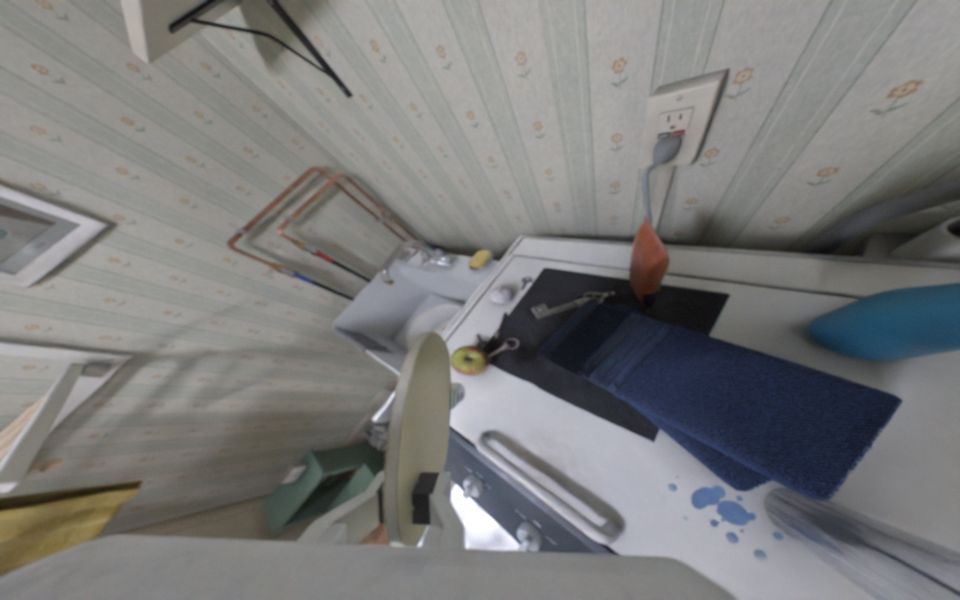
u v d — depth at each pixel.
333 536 0.084
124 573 0.067
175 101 0.569
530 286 0.529
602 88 0.337
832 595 0.211
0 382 0.562
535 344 0.452
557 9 0.284
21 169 0.480
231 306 0.802
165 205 0.621
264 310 0.872
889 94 0.243
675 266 0.422
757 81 0.271
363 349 0.801
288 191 0.746
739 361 0.238
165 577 0.066
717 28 0.249
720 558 0.245
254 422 1.017
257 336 0.891
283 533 1.070
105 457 0.741
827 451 0.192
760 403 0.218
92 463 0.726
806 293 0.325
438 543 0.080
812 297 0.320
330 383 1.202
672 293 0.396
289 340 0.977
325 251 0.933
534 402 0.400
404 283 1.139
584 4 0.271
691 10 0.245
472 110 0.450
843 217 0.361
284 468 1.222
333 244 0.942
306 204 0.792
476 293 0.593
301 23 0.431
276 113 0.690
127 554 0.073
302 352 1.036
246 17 0.466
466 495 0.380
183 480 0.920
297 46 0.479
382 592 0.061
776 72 0.260
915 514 0.214
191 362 0.790
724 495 0.265
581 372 0.297
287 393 1.066
